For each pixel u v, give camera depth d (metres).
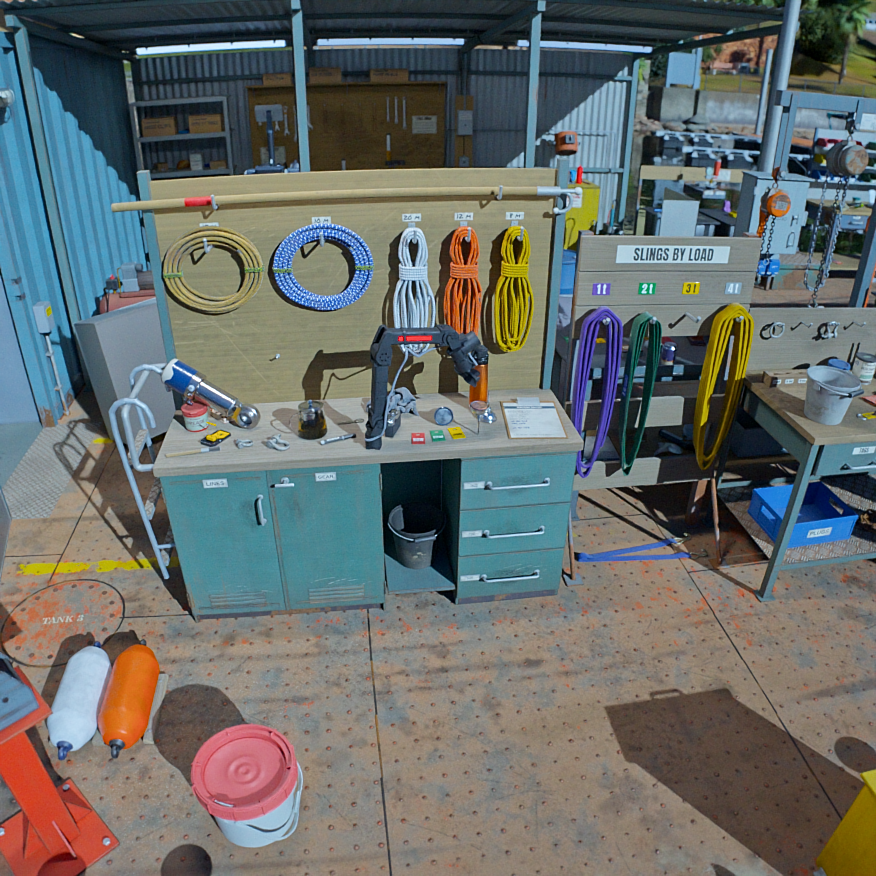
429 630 2.900
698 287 2.829
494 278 2.775
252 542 2.711
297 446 2.608
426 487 3.236
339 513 2.693
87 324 3.860
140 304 4.202
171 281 2.570
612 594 3.085
